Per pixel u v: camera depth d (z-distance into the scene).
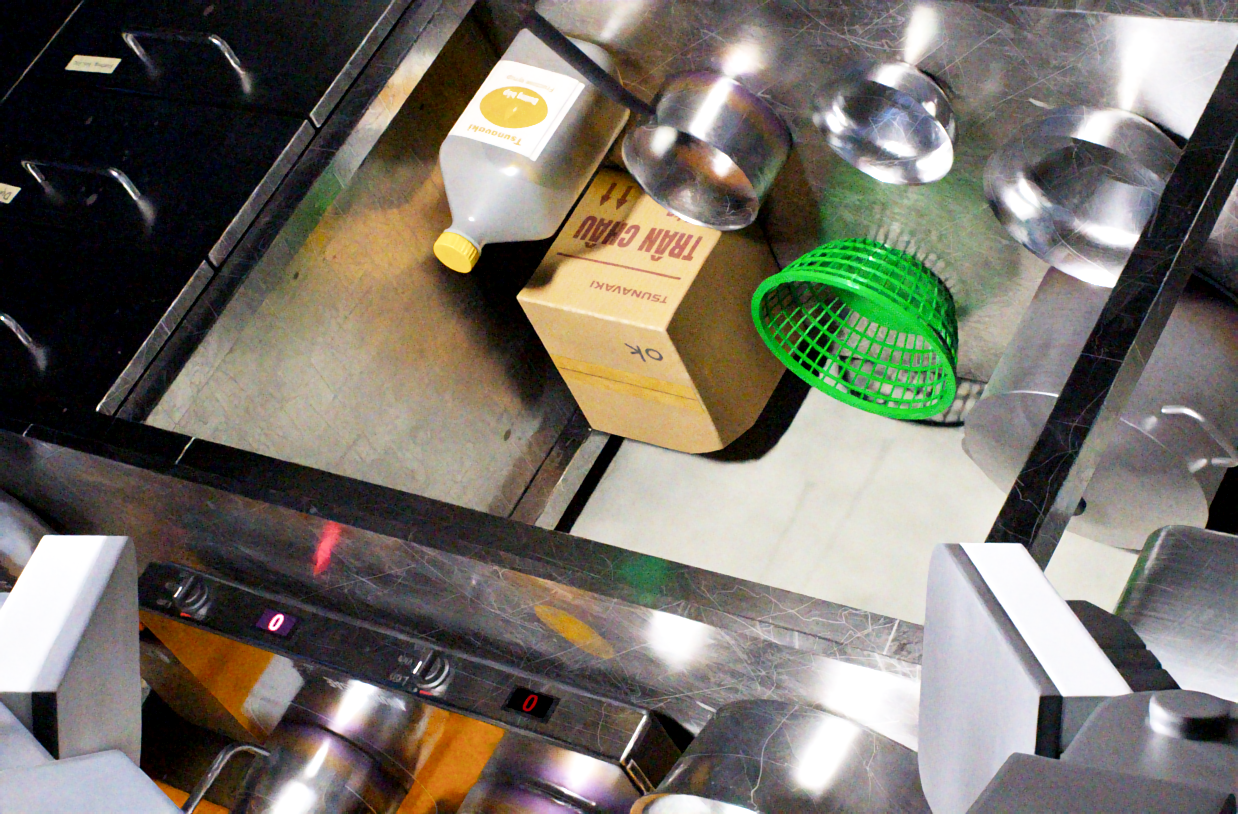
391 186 2.442
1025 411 2.210
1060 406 1.752
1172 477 2.179
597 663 1.911
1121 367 1.754
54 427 2.171
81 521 2.321
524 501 2.713
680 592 1.751
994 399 2.230
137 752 0.189
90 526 2.320
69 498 2.276
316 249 2.368
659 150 2.465
